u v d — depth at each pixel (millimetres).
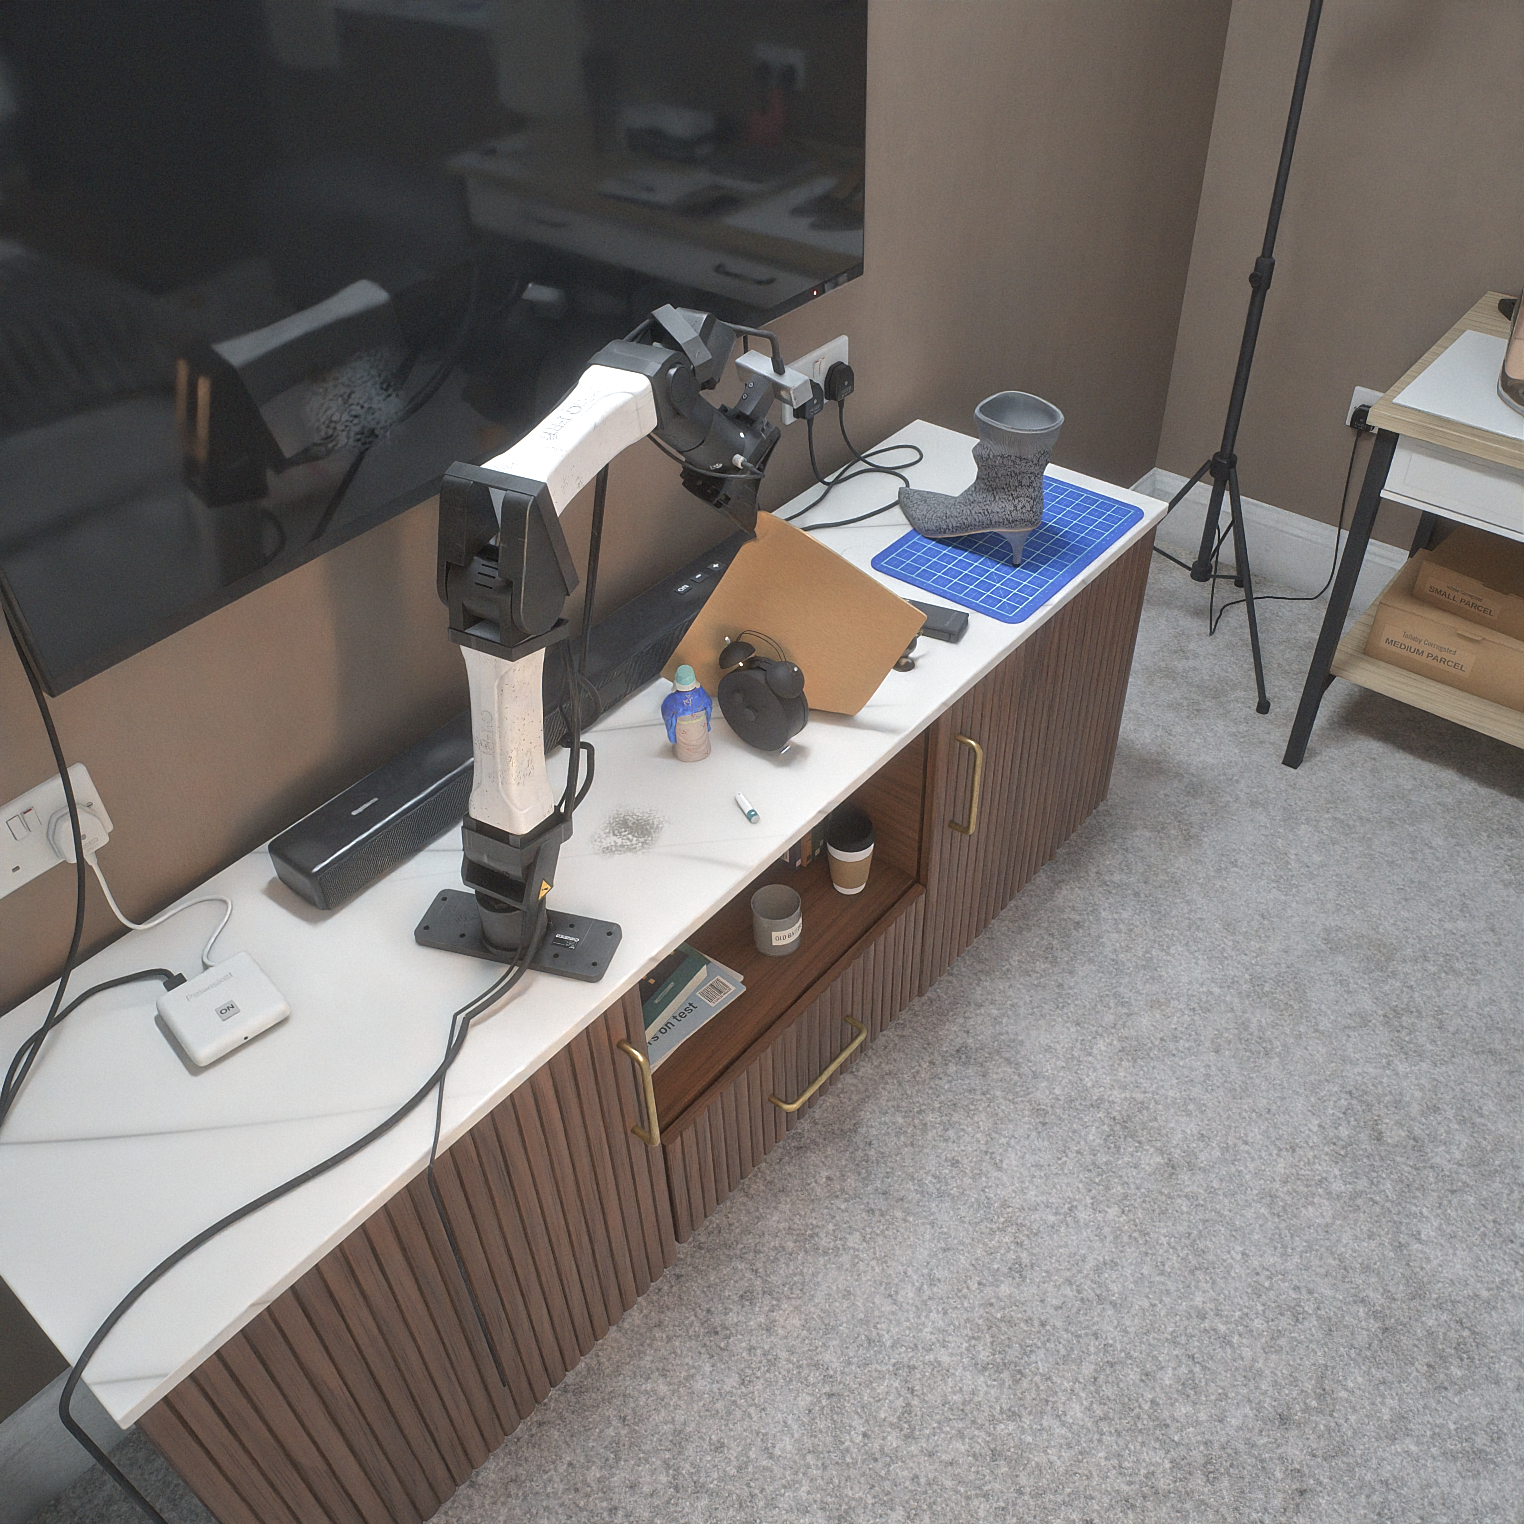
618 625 1615
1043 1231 1838
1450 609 2369
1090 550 1817
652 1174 1512
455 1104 1174
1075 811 2182
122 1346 1010
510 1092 1202
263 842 1468
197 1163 1134
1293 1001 2124
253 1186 1116
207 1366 1032
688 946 1719
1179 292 2806
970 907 1976
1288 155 2204
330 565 1386
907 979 1885
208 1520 1575
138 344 1009
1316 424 2790
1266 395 2830
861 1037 1740
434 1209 1193
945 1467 1603
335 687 1459
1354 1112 1962
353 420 1193
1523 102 2231
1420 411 2048
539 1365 1485
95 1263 1064
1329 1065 2028
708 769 1504
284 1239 1078
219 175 1003
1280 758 2569
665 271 1423
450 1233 1191
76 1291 1045
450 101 1133
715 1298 1780
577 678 1192
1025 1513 1558
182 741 1331
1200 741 2615
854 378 1995
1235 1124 1956
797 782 1483
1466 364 2162
